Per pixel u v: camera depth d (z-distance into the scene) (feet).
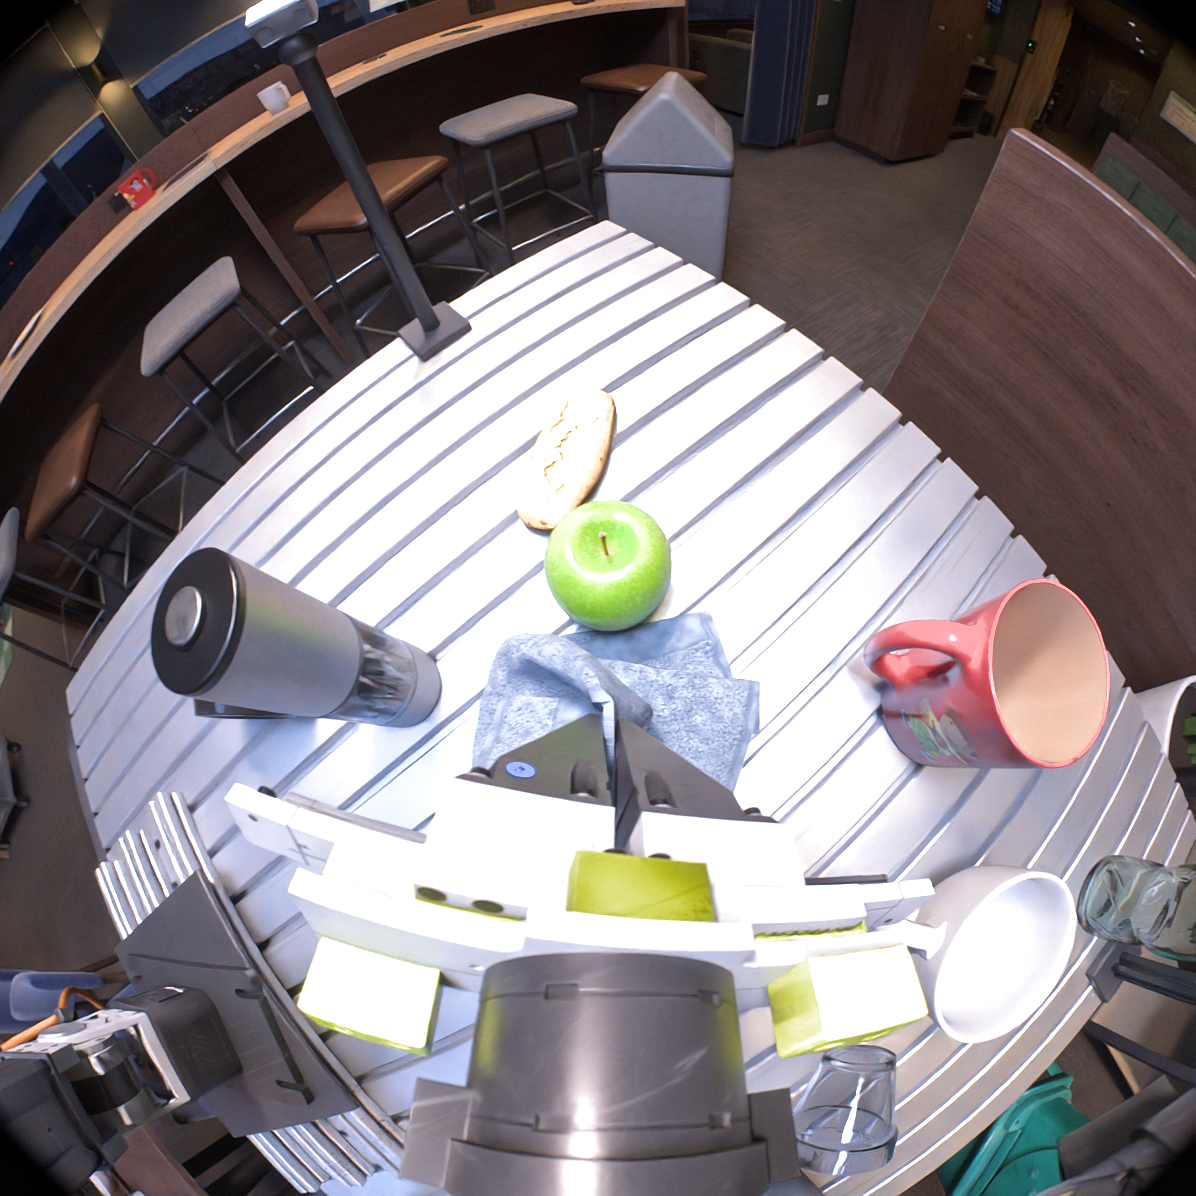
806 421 1.168
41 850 3.803
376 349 5.580
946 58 3.822
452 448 1.268
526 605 1.088
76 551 4.445
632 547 0.863
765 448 1.153
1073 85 6.236
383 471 1.249
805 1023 0.226
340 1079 0.709
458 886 0.275
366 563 1.166
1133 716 0.811
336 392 1.382
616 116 5.587
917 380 2.823
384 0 4.124
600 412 1.153
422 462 1.242
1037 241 1.378
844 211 5.853
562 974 0.227
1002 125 8.593
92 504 4.668
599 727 0.542
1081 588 2.446
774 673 0.988
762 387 1.213
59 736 4.402
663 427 1.198
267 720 1.063
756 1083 0.694
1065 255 1.290
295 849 0.321
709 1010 0.217
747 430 1.174
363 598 1.136
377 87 3.372
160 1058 0.433
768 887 0.318
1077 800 0.785
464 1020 0.804
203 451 5.522
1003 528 1.025
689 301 1.342
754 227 5.740
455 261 6.048
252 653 0.485
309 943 0.875
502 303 1.419
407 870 0.301
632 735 0.539
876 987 0.233
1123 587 2.065
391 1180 0.603
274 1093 0.598
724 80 6.598
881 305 5.069
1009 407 2.270
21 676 4.906
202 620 0.452
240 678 0.479
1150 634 1.954
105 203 2.189
